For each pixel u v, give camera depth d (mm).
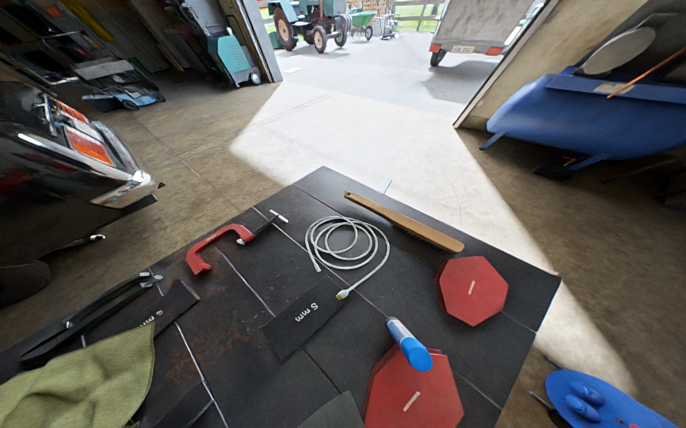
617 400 531
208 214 1393
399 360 195
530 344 205
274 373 208
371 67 3394
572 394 604
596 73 931
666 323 775
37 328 974
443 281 241
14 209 725
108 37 3883
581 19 996
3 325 999
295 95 2815
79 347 241
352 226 325
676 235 1003
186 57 3869
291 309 244
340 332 227
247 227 343
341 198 369
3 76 3465
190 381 210
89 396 207
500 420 648
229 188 1564
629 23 869
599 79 941
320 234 315
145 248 1243
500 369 195
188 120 2552
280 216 335
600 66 907
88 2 3472
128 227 1377
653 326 773
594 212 1132
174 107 2926
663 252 953
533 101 1137
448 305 223
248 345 227
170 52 4163
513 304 231
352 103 2453
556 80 1028
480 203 1247
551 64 1185
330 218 334
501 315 225
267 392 199
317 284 262
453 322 224
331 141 1900
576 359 729
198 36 2880
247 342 229
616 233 1038
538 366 726
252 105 2704
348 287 260
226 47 2629
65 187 780
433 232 268
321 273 276
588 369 709
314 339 225
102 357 227
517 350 203
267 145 1955
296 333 227
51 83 4810
